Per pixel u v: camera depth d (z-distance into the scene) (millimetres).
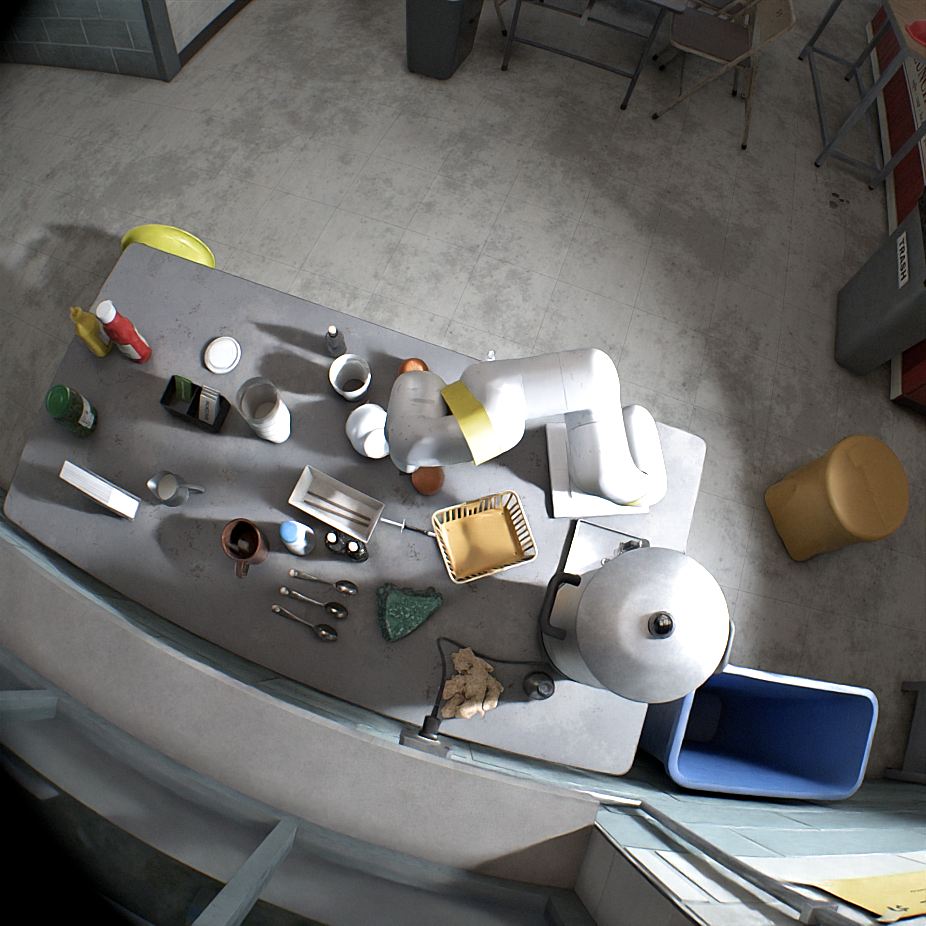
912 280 2019
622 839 663
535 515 1246
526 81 2699
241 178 2156
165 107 2186
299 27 2538
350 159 2308
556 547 1232
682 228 2575
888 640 2130
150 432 1085
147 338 1148
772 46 3369
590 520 1270
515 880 671
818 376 2476
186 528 1044
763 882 484
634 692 756
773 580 2109
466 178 2403
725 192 2725
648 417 1061
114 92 2146
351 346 1273
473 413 746
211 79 2300
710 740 1838
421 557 1158
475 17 2432
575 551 1236
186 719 639
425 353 1310
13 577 610
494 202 2391
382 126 2407
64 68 2117
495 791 721
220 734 648
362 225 2213
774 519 2170
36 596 617
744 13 2555
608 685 754
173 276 1214
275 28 2504
